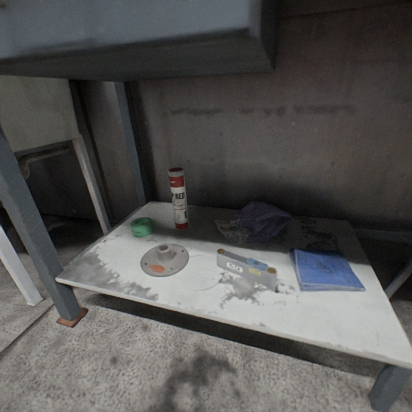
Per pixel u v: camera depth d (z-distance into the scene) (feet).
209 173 3.266
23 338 2.271
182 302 1.816
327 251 2.203
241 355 2.038
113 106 3.236
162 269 2.115
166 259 2.195
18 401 1.791
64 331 2.322
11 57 1.131
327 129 2.586
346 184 2.790
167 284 1.997
